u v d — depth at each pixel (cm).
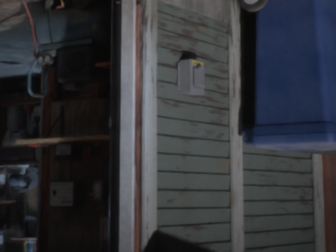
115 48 411.5
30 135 876.6
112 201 396.8
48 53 490.8
